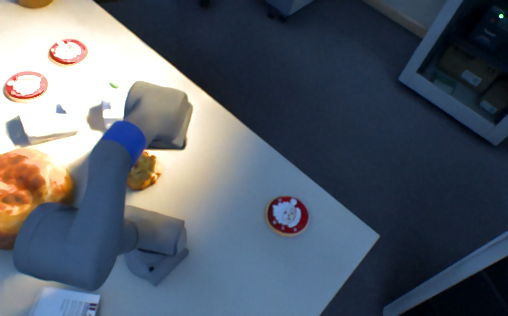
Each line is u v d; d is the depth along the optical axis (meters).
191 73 2.120
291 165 0.980
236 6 2.498
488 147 2.180
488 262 1.041
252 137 1.008
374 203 1.857
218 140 0.985
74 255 0.341
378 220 1.809
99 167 0.376
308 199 0.935
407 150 2.071
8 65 1.006
